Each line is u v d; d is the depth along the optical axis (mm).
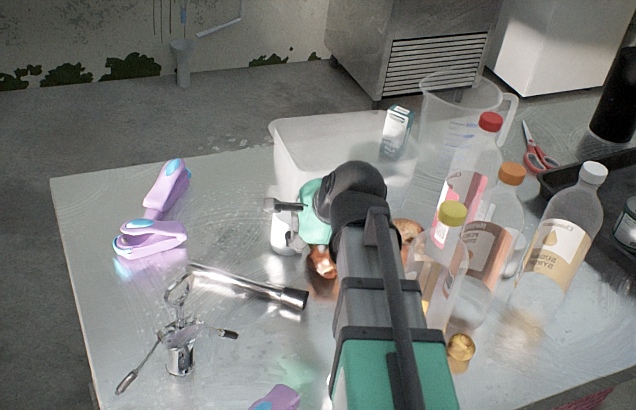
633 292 1190
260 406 851
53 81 2950
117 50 2986
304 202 951
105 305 1024
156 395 915
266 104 3060
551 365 1039
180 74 3048
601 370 1043
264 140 2836
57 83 2963
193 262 1083
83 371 1863
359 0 2966
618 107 1523
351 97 3201
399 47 2877
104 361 947
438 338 613
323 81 3288
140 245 1096
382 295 660
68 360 1884
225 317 1035
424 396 565
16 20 2733
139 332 993
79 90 2963
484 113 1029
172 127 2829
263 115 2986
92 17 2851
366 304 649
